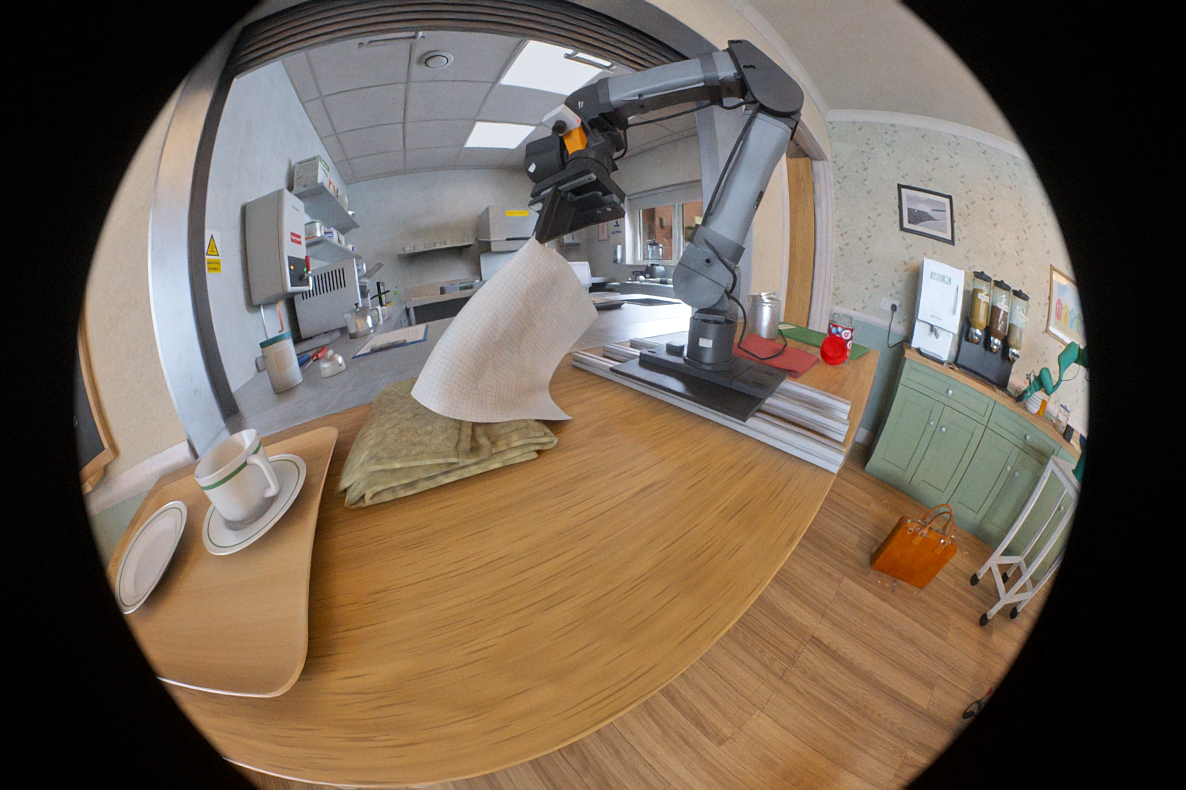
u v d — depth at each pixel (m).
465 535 0.169
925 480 0.835
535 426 0.263
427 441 0.215
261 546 0.112
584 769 0.329
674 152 2.233
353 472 0.188
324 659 0.067
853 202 1.113
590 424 0.297
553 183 0.279
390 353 0.632
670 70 0.186
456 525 0.176
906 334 1.085
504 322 0.273
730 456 0.234
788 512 0.166
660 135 2.075
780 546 0.142
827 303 1.499
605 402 0.341
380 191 2.298
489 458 0.228
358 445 0.224
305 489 0.183
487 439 0.232
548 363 0.364
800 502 0.171
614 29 0.375
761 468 0.214
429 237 2.871
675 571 0.141
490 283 0.257
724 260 0.268
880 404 1.374
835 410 0.276
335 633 0.085
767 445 0.242
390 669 0.078
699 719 0.441
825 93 0.672
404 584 0.128
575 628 0.114
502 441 0.238
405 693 0.069
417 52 0.607
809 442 0.207
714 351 0.320
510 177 3.057
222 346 0.435
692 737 0.388
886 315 1.201
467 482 0.218
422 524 0.174
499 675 0.088
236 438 0.140
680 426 0.285
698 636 0.103
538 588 0.136
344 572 0.125
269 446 0.214
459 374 0.255
